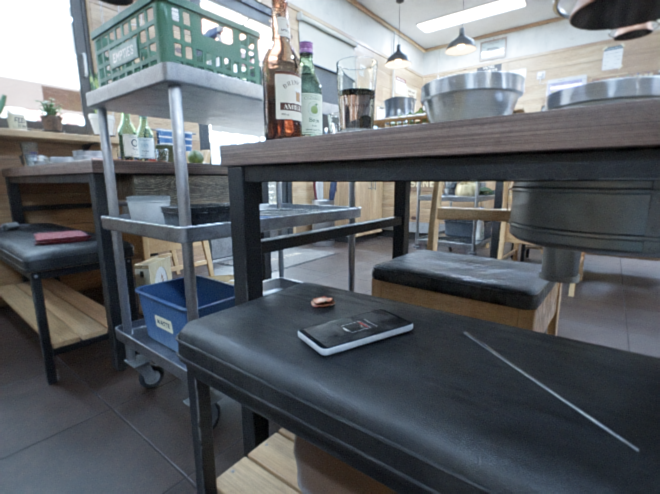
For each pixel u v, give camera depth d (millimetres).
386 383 379
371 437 336
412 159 462
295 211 1321
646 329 1564
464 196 2522
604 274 2469
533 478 264
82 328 1276
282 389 405
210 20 805
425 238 2888
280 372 416
